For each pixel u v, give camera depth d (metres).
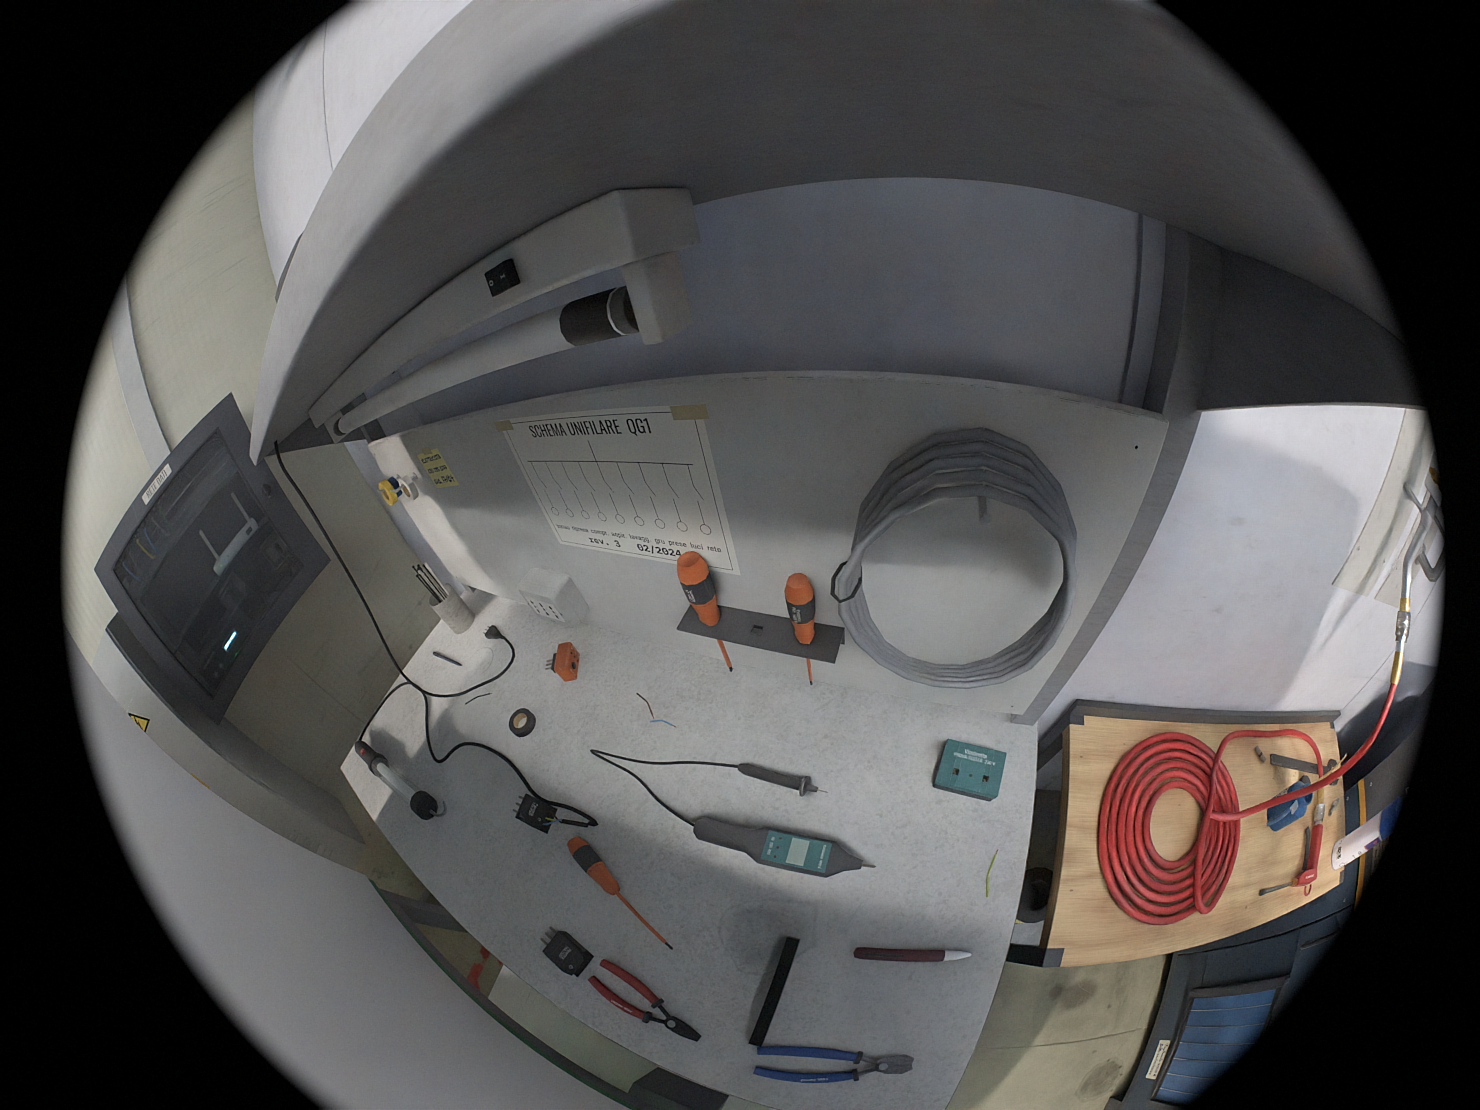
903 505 0.274
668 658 0.741
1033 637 0.335
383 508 1.016
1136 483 0.230
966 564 0.353
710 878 0.461
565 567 0.628
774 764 0.570
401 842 0.497
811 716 0.616
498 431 0.452
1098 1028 0.398
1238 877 0.192
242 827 0.211
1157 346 0.187
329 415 0.320
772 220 0.256
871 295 0.277
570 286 0.347
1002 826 0.430
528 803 0.541
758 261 0.285
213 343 0.306
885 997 0.305
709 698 0.669
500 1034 0.269
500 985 0.695
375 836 0.915
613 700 0.693
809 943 0.379
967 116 0.052
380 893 0.452
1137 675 0.423
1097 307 0.203
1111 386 0.238
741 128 0.069
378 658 1.031
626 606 0.639
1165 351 0.177
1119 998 0.447
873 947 0.359
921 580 0.388
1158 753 0.408
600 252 0.131
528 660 0.788
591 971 0.363
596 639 0.801
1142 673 0.417
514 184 0.063
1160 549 0.302
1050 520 0.234
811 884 0.437
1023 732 0.516
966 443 0.254
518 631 0.854
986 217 0.198
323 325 0.077
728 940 0.395
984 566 0.347
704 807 0.538
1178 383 0.176
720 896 0.441
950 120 0.058
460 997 0.306
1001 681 0.351
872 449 0.312
